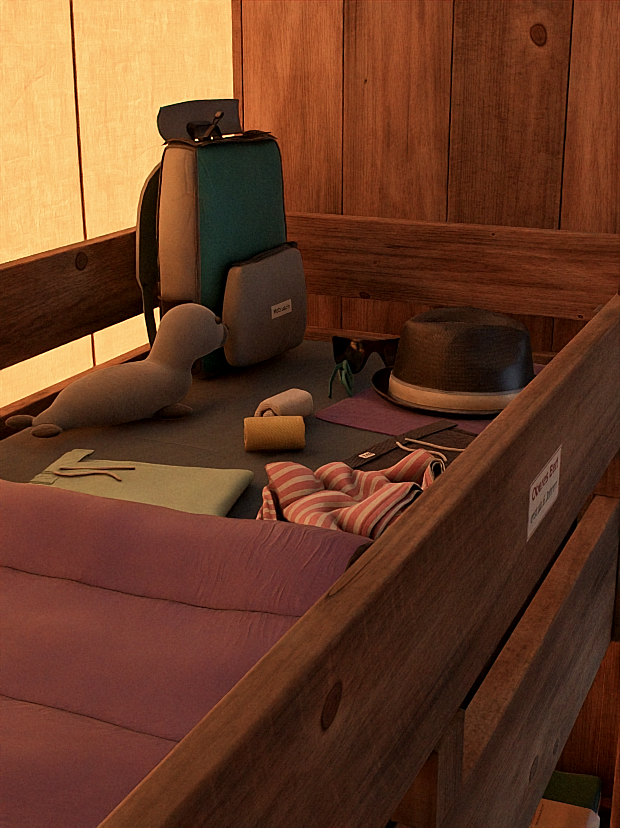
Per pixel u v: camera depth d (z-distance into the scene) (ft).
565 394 3.496
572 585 3.943
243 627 3.198
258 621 3.199
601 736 7.228
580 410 3.735
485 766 3.106
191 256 5.884
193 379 6.232
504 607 3.127
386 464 4.974
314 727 1.982
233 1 7.329
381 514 4.077
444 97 6.965
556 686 3.891
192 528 3.532
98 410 5.308
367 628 2.162
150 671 3.040
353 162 7.304
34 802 2.543
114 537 3.567
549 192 6.869
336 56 7.162
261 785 1.810
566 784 7.047
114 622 3.294
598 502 4.609
